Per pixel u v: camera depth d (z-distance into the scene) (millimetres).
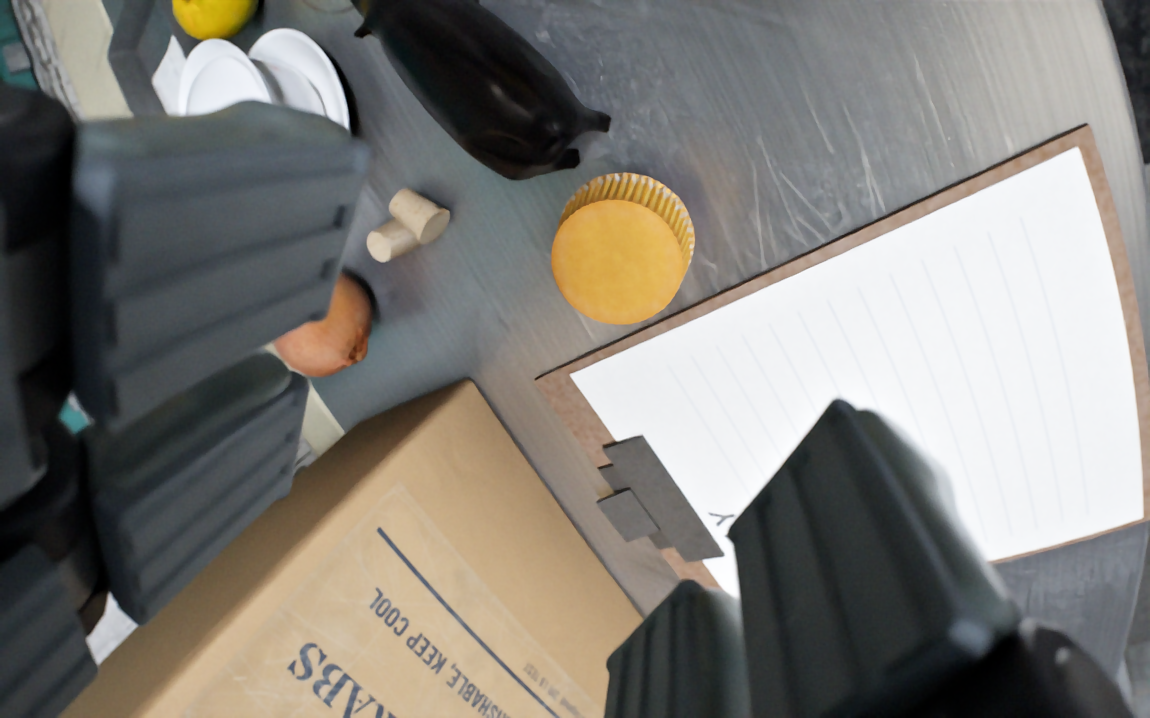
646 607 424
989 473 235
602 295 217
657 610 59
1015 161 168
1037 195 169
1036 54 148
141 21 313
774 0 182
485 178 279
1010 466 228
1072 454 209
